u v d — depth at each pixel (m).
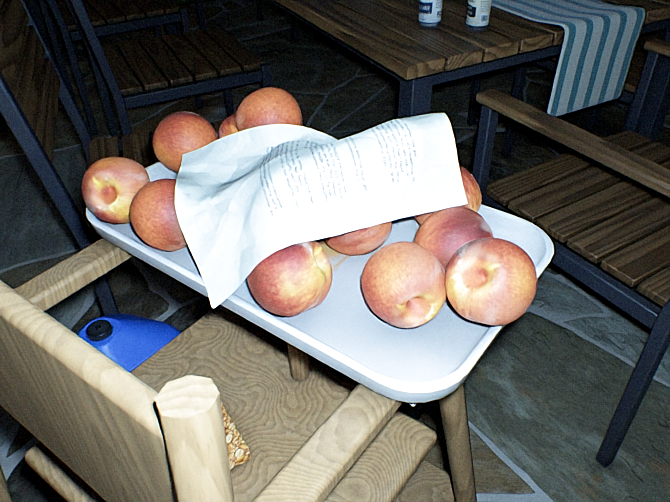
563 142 1.043
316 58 3.195
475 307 0.467
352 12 1.353
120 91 1.758
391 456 0.646
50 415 0.428
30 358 0.374
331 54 3.238
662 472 1.252
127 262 1.789
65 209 1.123
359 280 0.577
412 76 1.106
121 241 0.609
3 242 1.935
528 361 1.498
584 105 1.373
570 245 1.166
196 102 2.690
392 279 0.481
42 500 1.228
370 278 0.496
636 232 1.179
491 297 0.456
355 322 0.532
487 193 1.322
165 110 2.711
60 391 0.371
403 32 1.237
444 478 0.902
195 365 0.753
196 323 0.812
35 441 1.342
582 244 1.151
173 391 0.283
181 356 0.766
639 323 1.596
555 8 1.345
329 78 2.973
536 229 0.603
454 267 0.476
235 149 0.637
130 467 0.361
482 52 1.155
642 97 1.468
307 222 0.514
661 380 1.447
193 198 0.580
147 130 2.556
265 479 0.627
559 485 1.233
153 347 1.016
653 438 1.317
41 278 0.597
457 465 0.737
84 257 0.622
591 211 1.239
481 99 1.179
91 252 0.629
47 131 1.150
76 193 2.163
